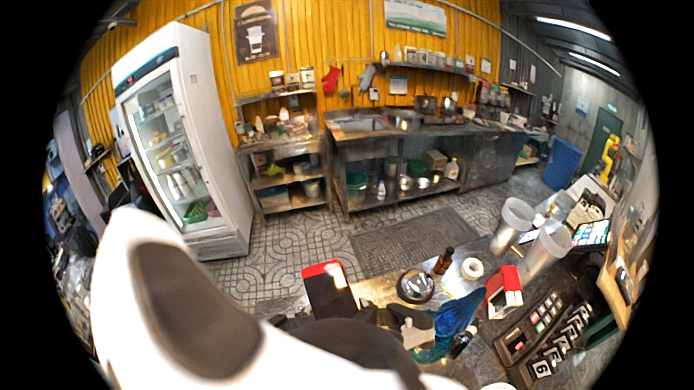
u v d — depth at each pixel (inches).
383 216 74.50
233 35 41.88
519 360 6.51
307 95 64.59
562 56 60.02
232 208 53.72
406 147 88.76
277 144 54.28
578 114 78.37
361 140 52.64
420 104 62.62
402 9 48.48
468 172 73.62
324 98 67.01
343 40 54.63
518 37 57.18
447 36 58.55
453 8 48.99
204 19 32.36
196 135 35.74
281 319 5.23
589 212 12.59
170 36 17.58
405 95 73.31
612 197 21.87
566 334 4.54
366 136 52.65
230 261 57.87
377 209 77.98
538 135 82.78
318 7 44.19
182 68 25.23
